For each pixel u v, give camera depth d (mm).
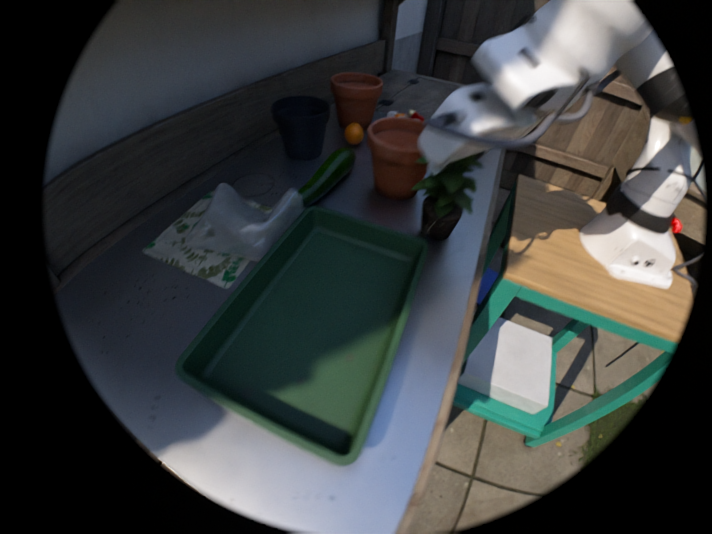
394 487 235
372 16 1088
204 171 583
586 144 1757
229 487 217
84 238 388
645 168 456
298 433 257
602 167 1755
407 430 275
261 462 240
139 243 423
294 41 749
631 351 1213
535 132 230
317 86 853
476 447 922
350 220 449
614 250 526
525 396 843
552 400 931
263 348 323
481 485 825
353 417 277
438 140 285
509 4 1515
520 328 1030
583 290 497
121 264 389
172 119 476
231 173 583
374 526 207
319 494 225
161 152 477
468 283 425
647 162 454
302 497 222
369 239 454
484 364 920
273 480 230
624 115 1561
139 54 413
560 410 1020
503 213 840
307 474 238
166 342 315
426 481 241
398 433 272
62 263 358
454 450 913
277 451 250
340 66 931
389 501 225
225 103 571
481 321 623
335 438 261
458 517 747
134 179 445
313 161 644
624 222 507
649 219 468
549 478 822
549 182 2009
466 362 926
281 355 319
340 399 290
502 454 903
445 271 438
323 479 236
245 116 635
